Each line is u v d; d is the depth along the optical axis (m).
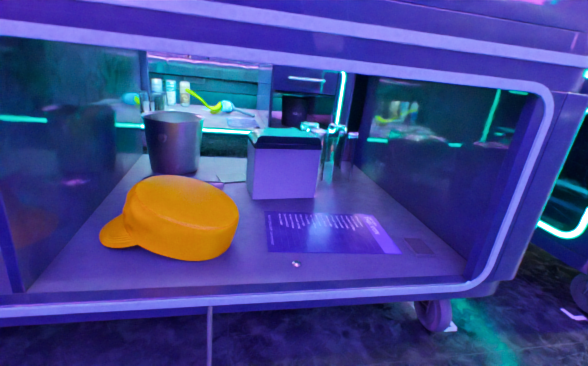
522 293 0.790
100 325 0.570
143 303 0.424
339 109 1.527
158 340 0.553
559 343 0.646
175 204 0.497
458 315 0.692
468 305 0.727
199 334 0.574
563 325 0.697
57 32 0.296
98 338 0.544
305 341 0.584
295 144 0.737
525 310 0.731
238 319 0.617
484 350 0.609
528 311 0.729
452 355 0.590
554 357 0.610
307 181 0.785
